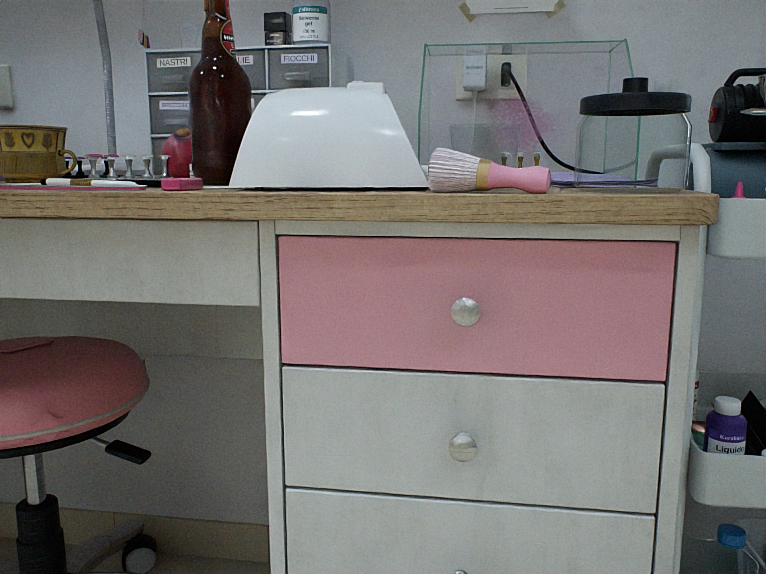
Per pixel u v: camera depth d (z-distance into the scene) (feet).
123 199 2.092
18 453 2.904
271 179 2.101
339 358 2.178
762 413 2.862
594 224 1.976
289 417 2.242
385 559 2.276
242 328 4.035
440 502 2.209
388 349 2.146
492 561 2.215
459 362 2.116
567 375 2.070
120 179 2.482
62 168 3.175
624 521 2.120
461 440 2.067
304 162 2.084
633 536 2.124
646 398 2.043
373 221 2.079
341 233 2.102
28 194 2.141
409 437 2.186
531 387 2.093
